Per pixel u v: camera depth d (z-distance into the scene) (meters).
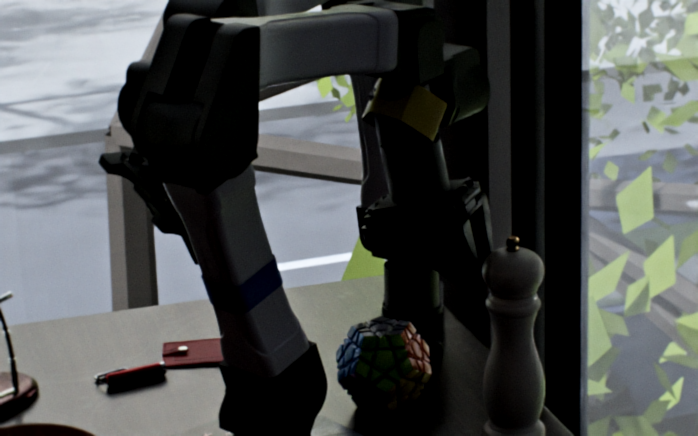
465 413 1.820
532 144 2.536
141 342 2.036
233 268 1.505
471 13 2.618
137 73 1.649
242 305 1.522
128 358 1.992
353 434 1.771
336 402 1.858
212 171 1.435
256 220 1.512
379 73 1.587
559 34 2.455
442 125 1.687
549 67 2.464
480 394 1.864
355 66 1.563
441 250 1.663
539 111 2.498
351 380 1.815
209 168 1.432
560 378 2.613
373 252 2.042
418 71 1.603
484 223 1.683
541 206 2.535
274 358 1.549
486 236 1.686
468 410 1.827
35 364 1.985
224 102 1.431
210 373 1.943
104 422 1.830
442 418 1.811
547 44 2.453
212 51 1.441
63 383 1.931
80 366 1.975
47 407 1.872
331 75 1.549
